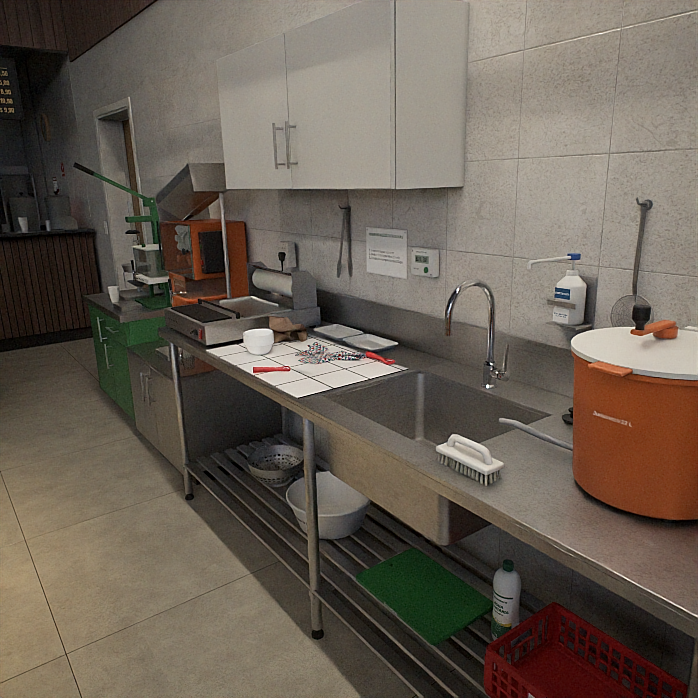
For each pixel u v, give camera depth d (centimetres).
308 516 199.5
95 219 607.5
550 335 186.4
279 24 277.2
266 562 255.2
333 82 200.0
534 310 189.6
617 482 118.4
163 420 325.7
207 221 333.9
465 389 196.7
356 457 179.7
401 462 146.7
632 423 113.1
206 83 348.7
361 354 225.8
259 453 288.5
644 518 118.5
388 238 240.6
